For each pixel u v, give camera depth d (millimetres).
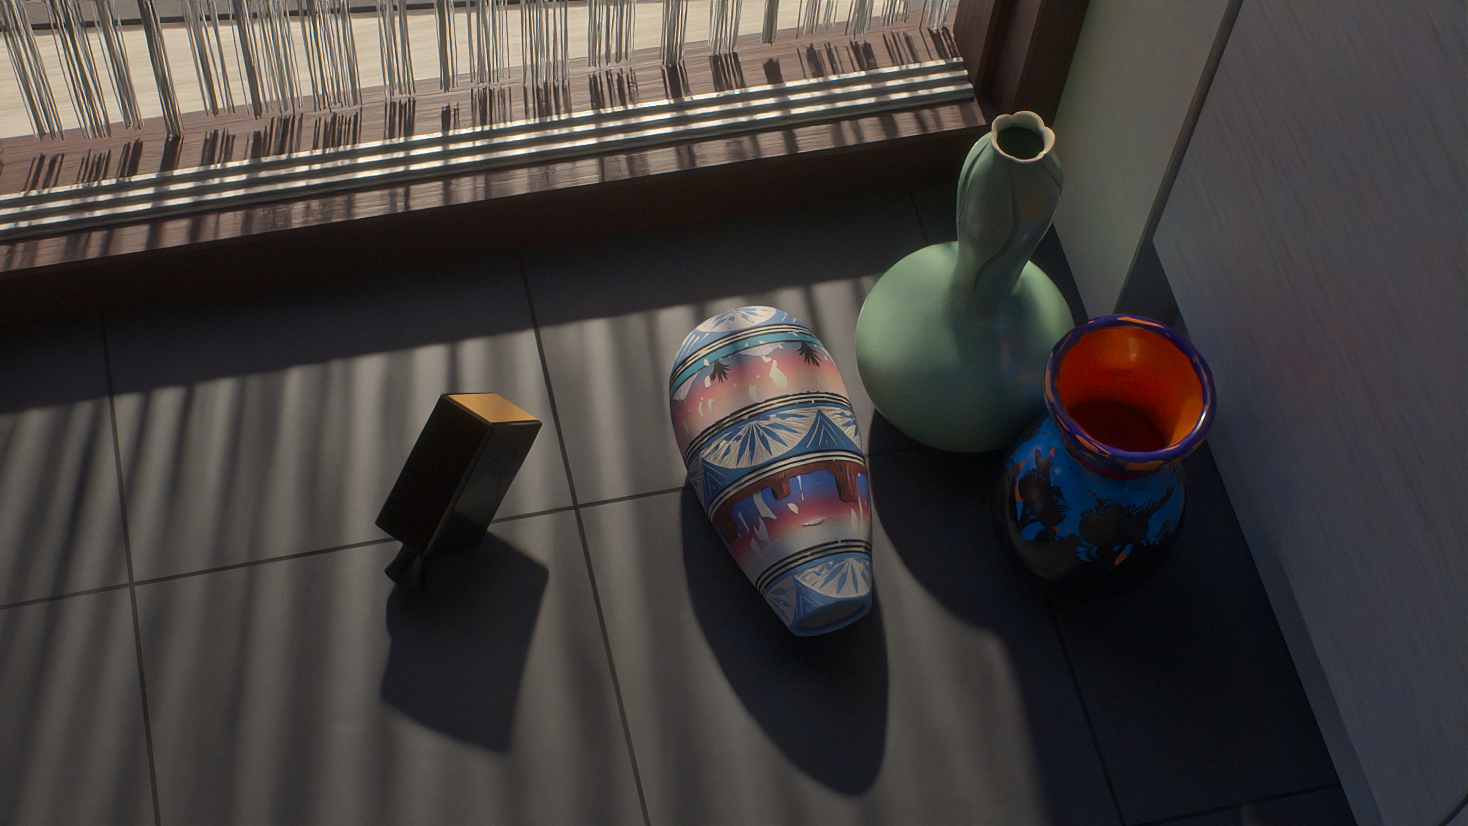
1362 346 1414
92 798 1618
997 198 1568
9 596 1696
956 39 1938
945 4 1923
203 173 1813
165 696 1662
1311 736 1706
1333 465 1485
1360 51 1352
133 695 1661
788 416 1665
